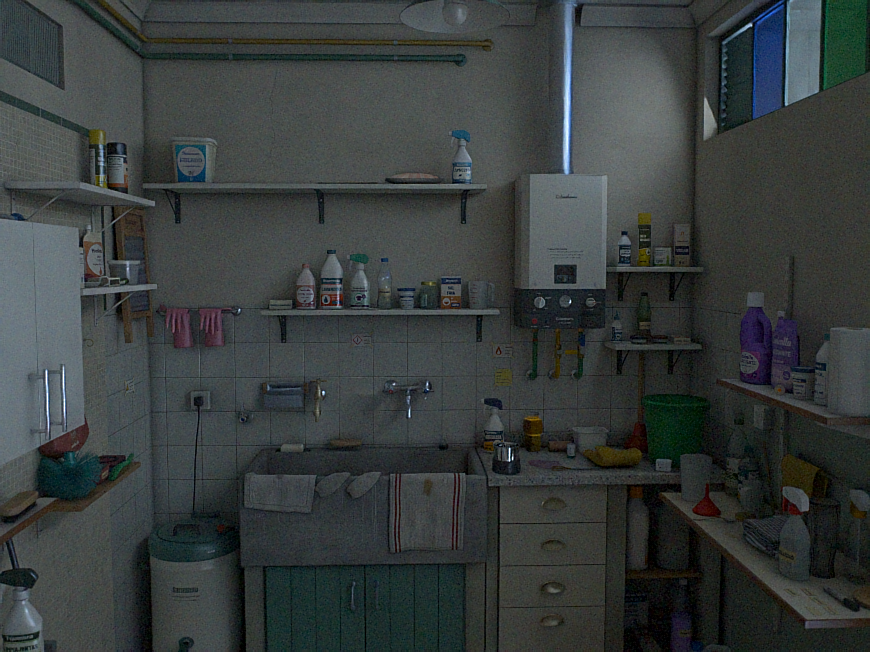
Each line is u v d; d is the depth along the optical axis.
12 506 1.997
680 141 3.512
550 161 3.365
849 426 2.087
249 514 3.030
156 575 3.155
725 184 3.186
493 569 3.150
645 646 3.297
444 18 1.865
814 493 2.463
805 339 2.556
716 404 3.287
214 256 3.469
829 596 2.006
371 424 3.549
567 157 3.338
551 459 3.324
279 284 3.489
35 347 1.890
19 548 2.290
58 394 2.016
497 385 3.556
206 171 3.257
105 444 2.965
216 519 3.378
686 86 3.495
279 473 3.463
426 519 3.050
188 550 3.097
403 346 3.529
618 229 3.529
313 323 3.507
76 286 2.131
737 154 3.070
